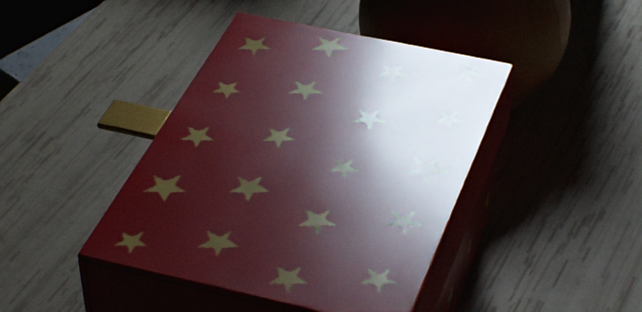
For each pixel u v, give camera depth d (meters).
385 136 0.645
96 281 0.599
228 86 0.671
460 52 0.735
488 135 0.652
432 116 0.654
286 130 0.648
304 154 0.636
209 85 0.671
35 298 0.700
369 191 0.619
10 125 0.793
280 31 0.701
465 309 0.693
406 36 0.743
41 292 0.703
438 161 0.632
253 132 0.647
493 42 0.734
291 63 0.683
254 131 0.648
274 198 0.616
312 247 0.594
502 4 0.732
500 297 0.699
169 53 0.839
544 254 0.720
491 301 0.697
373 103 0.661
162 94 0.812
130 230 0.602
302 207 0.612
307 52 0.689
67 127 0.792
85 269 0.597
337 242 0.597
